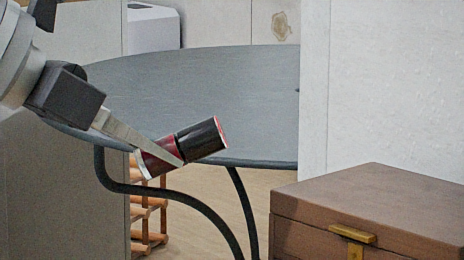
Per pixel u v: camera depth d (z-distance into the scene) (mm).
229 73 2219
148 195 1888
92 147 2435
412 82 1165
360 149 1235
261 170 4287
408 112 1175
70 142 2397
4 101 941
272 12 4374
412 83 1165
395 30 1172
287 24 4321
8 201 2328
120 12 2417
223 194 3996
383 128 1205
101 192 2471
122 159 2491
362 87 1219
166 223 3489
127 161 2503
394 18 1171
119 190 1848
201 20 4705
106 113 940
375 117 1211
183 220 3722
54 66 951
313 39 1264
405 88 1173
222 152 1662
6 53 903
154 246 3434
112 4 2401
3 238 2116
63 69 899
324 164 1280
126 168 2505
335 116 1256
